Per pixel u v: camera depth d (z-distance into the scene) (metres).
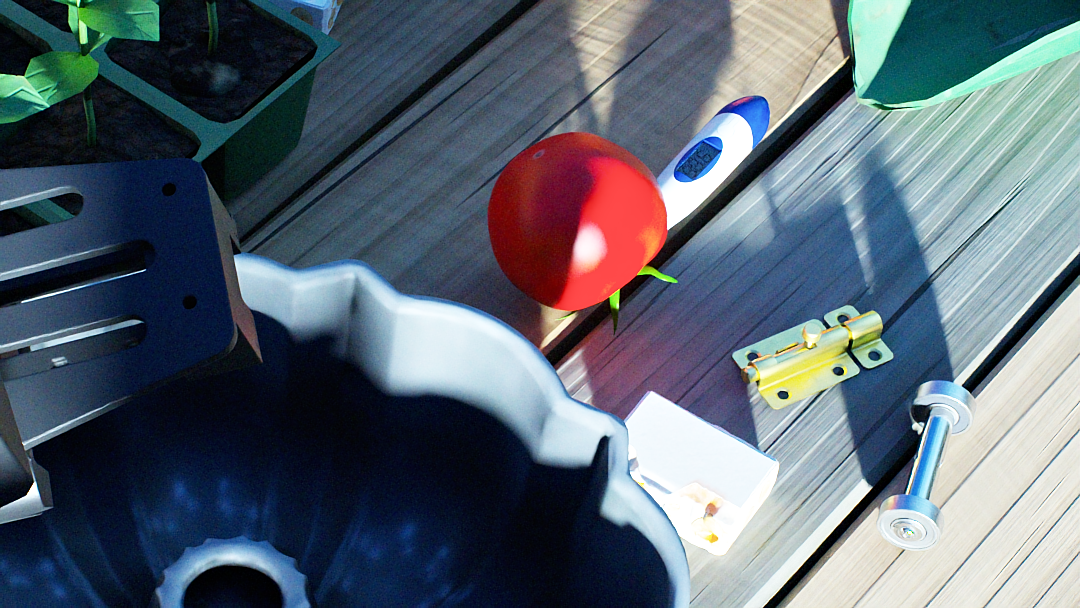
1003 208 1.020
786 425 0.943
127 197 0.518
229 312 0.505
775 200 1.013
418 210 0.997
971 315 0.983
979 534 0.921
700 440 0.910
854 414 0.949
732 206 1.009
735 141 1.010
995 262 1.001
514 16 1.080
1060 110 1.057
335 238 0.984
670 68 1.057
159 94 0.955
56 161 0.934
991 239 1.009
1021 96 1.060
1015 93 1.061
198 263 0.510
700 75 1.056
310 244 0.981
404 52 1.050
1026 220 1.017
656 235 0.934
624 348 0.960
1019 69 1.024
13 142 0.941
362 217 0.992
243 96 0.965
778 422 0.944
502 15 1.071
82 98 0.951
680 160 1.004
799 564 0.909
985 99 1.058
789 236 1.002
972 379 0.968
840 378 0.957
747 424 0.942
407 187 1.004
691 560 0.902
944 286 0.992
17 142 0.941
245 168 0.980
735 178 1.026
